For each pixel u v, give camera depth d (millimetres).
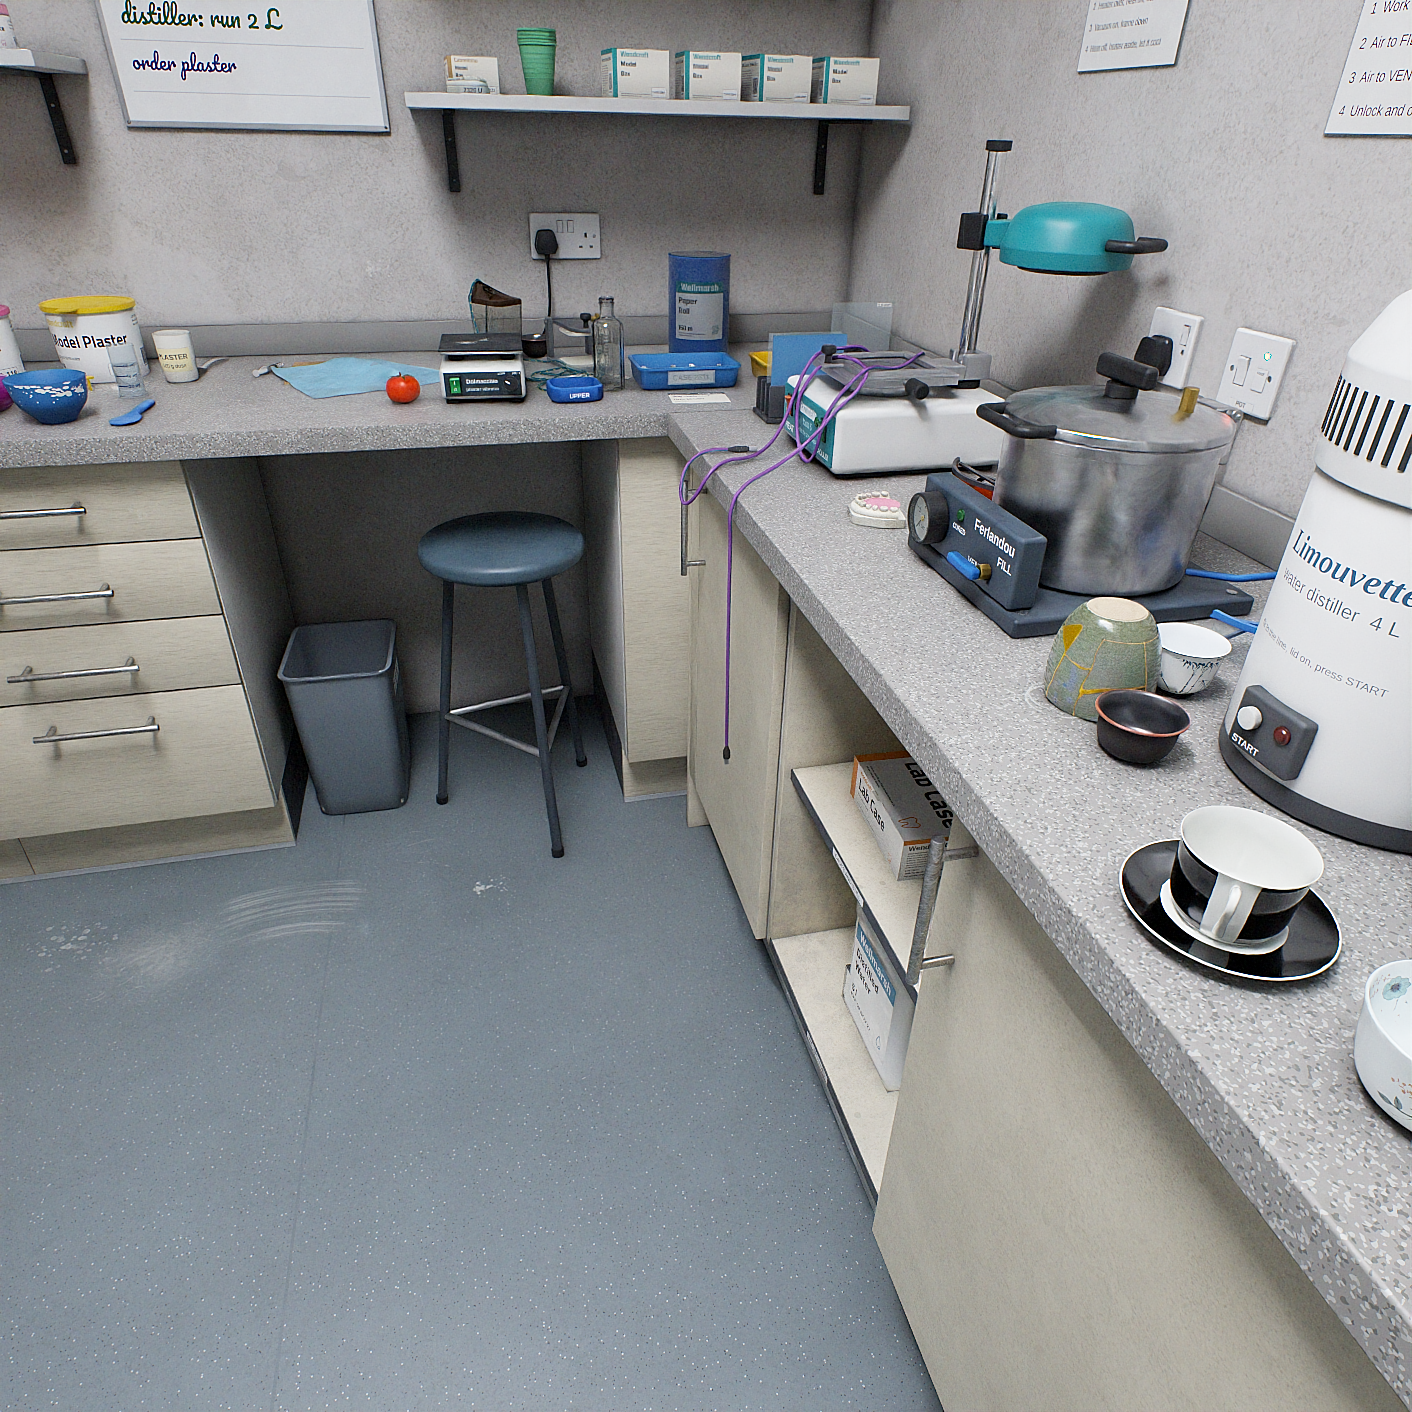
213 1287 1256
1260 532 1097
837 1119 1481
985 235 1290
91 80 1684
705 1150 1439
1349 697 631
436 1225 1333
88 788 1775
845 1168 1418
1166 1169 605
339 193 1858
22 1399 1143
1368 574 602
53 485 1498
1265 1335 535
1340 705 637
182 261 1854
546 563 1730
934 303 1803
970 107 1609
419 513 2217
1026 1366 821
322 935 1802
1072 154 1365
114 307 1695
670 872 1974
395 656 2108
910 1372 1186
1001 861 686
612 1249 1309
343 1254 1296
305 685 1922
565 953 1775
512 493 2246
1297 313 1031
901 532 1166
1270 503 1095
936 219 1761
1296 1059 508
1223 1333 570
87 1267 1275
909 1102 1016
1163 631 847
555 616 2025
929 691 836
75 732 1714
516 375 1641
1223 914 543
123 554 1577
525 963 1752
